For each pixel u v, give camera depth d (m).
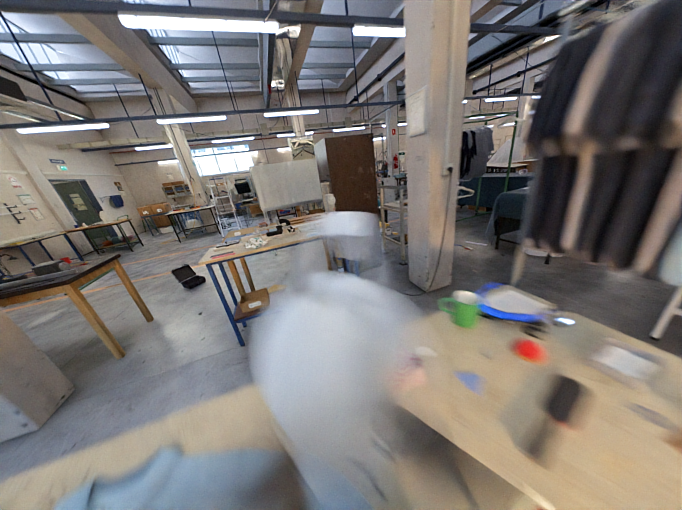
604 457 0.376
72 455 0.497
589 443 0.396
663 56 0.454
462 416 0.464
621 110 0.547
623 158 0.628
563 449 0.393
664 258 0.639
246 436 0.485
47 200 5.645
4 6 1.888
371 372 0.108
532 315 0.637
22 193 5.185
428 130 1.751
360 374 0.091
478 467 0.057
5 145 5.100
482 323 0.702
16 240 4.520
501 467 0.382
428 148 1.800
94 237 7.614
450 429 0.445
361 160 2.466
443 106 1.705
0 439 1.419
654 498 0.328
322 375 0.092
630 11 0.527
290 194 3.857
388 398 0.105
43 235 5.071
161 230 8.215
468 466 0.057
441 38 1.531
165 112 5.812
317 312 0.107
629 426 0.411
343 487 0.384
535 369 0.537
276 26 2.524
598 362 0.506
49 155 6.113
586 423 0.424
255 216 8.910
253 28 2.470
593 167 0.667
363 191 2.598
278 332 0.120
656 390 0.460
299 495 0.100
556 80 0.658
